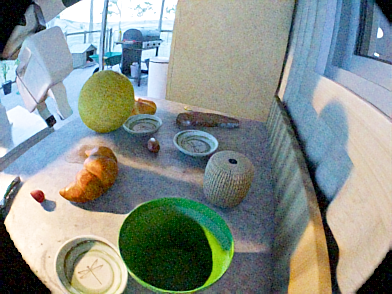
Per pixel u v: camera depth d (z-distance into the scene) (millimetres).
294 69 498
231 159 292
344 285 94
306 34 387
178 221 198
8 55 150
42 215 199
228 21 591
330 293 89
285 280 153
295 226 192
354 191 141
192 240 205
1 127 363
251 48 619
